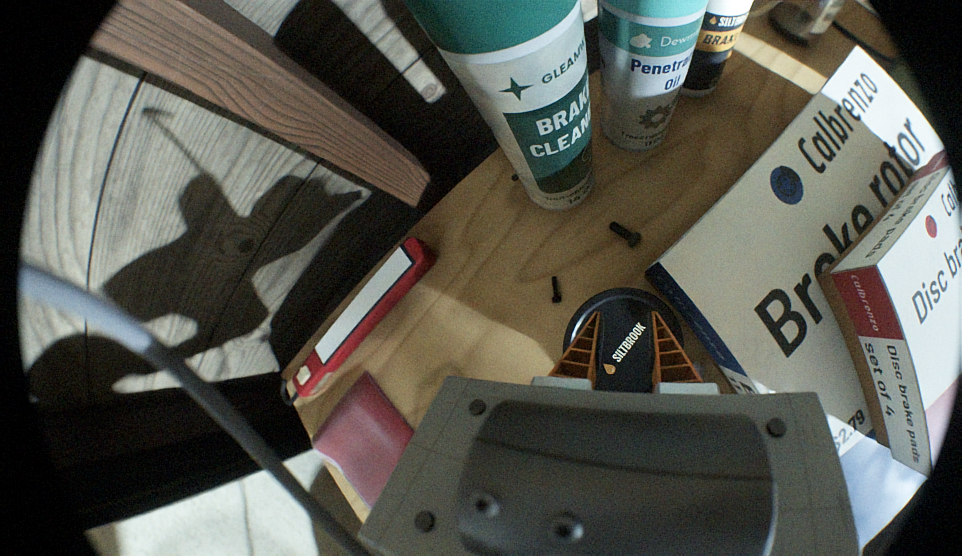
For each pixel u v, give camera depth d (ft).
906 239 0.215
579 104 0.430
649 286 0.769
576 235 0.843
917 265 0.204
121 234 0.504
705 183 0.723
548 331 0.854
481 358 0.915
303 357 1.189
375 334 1.054
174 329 0.911
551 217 0.870
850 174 0.376
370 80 0.759
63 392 0.517
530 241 0.887
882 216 0.323
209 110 0.501
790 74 0.603
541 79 0.339
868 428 0.330
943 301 0.174
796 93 0.600
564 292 0.846
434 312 0.977
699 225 0.507
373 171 0.747
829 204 0.401
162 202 0.564
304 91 0.447
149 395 1.010
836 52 0.512
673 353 0.390
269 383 1.861
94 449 0.607
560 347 0.840
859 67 0.332
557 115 0.425
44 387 0.418
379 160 0.728
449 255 0.972
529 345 0.870
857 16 0.431
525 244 0.891
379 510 0.246
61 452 0.441
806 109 0.412
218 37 0.261
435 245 0.991
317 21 0.511
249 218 0.857
